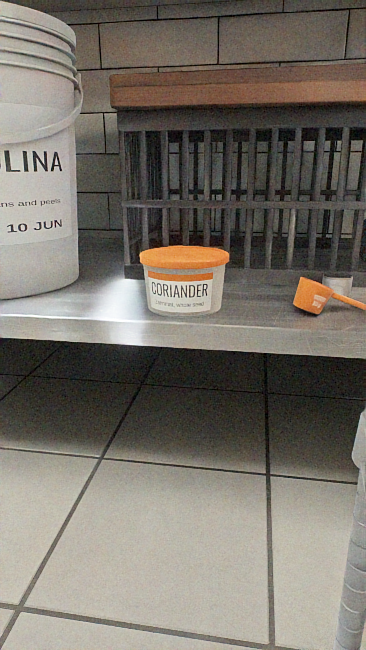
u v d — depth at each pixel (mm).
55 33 616
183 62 1133
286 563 603
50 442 870
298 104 645
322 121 662
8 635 513
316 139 1006
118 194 1265
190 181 1223
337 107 653
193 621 526
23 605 548
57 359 1248
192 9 1093
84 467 798
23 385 1098
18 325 609
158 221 1009
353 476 771
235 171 1196
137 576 584
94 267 887
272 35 1084
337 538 643
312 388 1078
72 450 845
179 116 692
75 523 672
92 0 1058
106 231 1306
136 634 512
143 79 677
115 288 733
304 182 1177
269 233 727
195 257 593
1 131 597
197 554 617
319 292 574
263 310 618
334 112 656
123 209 753
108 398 1034
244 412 973
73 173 726
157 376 1142
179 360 1236
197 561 606
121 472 784
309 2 1051
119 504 709
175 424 929
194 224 1111
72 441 873
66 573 589
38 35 599
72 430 909
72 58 684
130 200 745
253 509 698
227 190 716
